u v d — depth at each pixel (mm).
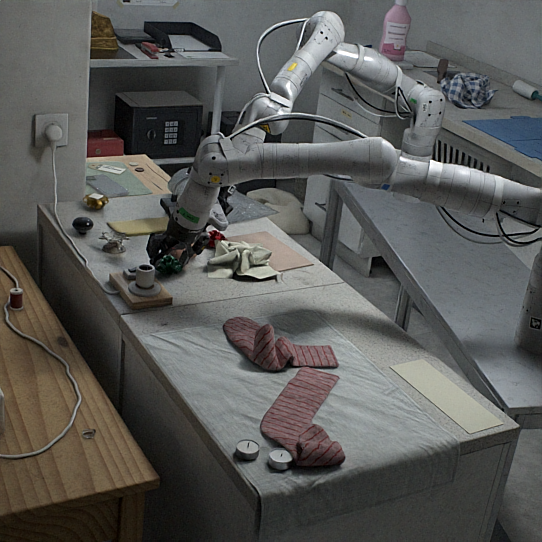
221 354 1778
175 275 2060
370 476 1517
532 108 3688
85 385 1806
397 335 1939
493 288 2244
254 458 1493
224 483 1535
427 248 2417
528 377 1876
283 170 1829
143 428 1850
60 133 2296
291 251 2246
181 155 4450
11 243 2399
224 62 4216
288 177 1847
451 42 4320
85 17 2242
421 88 2600
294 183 5224
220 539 1578
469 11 4188
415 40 4547
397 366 1821
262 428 1566
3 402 1594
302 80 2249
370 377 1771
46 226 2270
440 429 1641
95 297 1998
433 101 2578
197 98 4787
